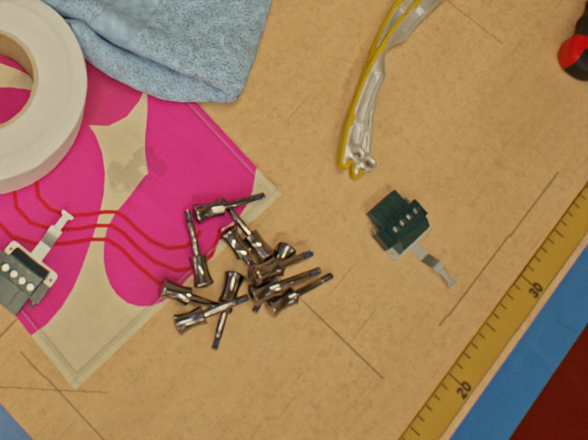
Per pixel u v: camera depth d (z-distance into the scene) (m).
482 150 0.726
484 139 0.730
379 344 0.657
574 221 0.707
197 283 0.649
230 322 0.654
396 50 0.755
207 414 0.627
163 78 0.702
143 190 0.684
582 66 0.740
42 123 0.643
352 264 0.679
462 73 0.752
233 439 0.622
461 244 0.693
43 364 0.630
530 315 0.676
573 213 0.710
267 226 0.685
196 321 0.636
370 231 0.691
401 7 0.762
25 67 0.704
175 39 0.691
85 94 0.655
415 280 0.679
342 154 0.690
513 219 0.705
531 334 1.504
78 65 0.663
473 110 0.739
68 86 0.655
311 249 0.681
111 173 0.687
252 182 0.694
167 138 0.702
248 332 0.652
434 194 0.707
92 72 0.719
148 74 0.697
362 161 0.702
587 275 1.553
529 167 0.724
